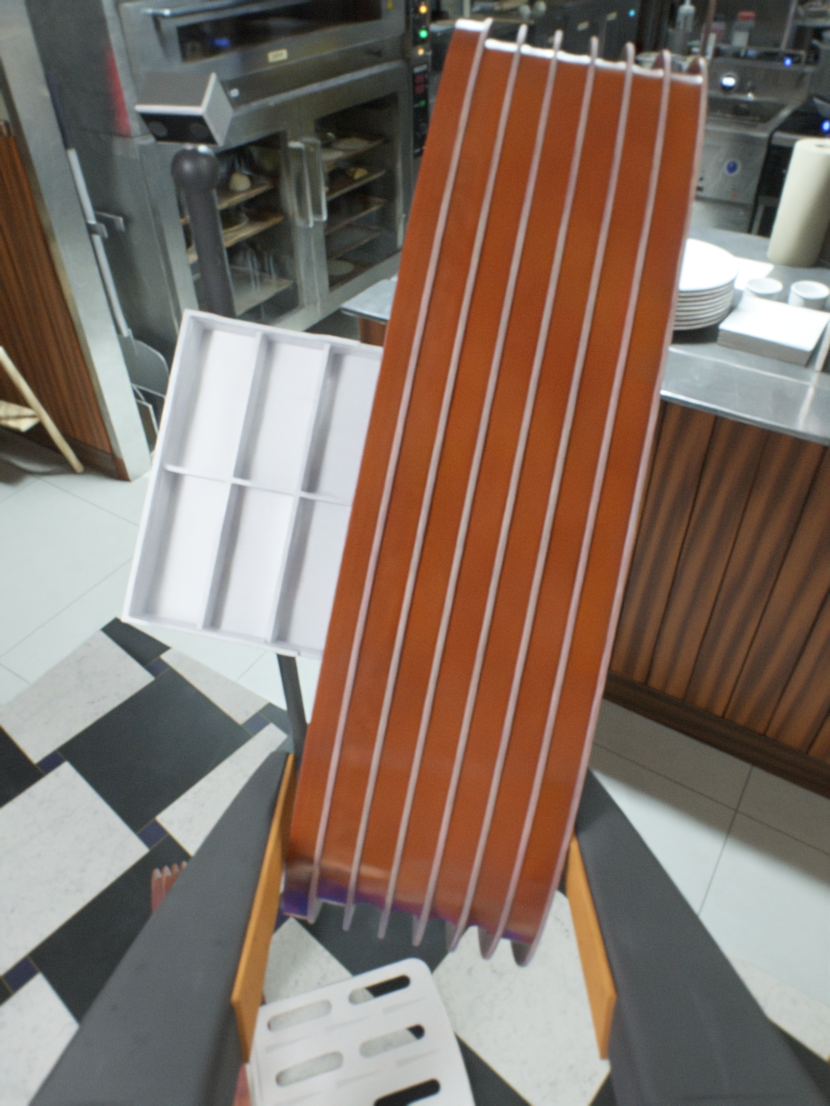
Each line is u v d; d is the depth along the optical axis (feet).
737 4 22.364
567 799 0.485
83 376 8.103
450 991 2.188
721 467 4.747
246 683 6.681
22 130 6.522
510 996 2.176
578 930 0.467
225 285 1.632
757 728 5.776
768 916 5.138
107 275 8.453
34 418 8.387
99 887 2.425
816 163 5.419
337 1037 2.061
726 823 5.645
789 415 4.305
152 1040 0.369
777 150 8.931
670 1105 0.340
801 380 4.594
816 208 5.593
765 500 4.709
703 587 5.324
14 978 2.224
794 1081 0.349
